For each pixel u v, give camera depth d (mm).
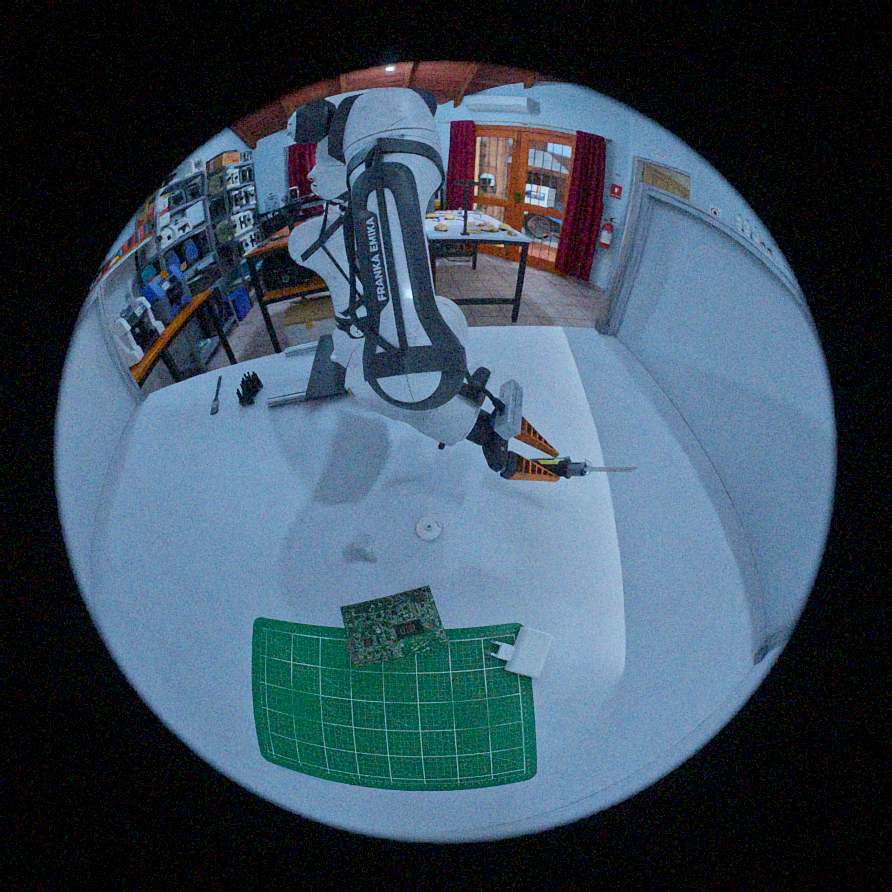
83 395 371
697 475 583
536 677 339
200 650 329
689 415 678
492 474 583
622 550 483
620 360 851
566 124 1591
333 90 1044
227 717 256
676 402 724
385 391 281
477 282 2985
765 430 404
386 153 180
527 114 1694
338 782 221
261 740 245
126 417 668
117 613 287
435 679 359
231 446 613
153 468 561
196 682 281
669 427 678
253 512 515
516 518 528
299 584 440
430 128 179
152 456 585
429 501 546
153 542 439
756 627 309
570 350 859
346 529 508
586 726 292
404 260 221
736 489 515
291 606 415
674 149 788
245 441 622
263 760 213
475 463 598
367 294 239
